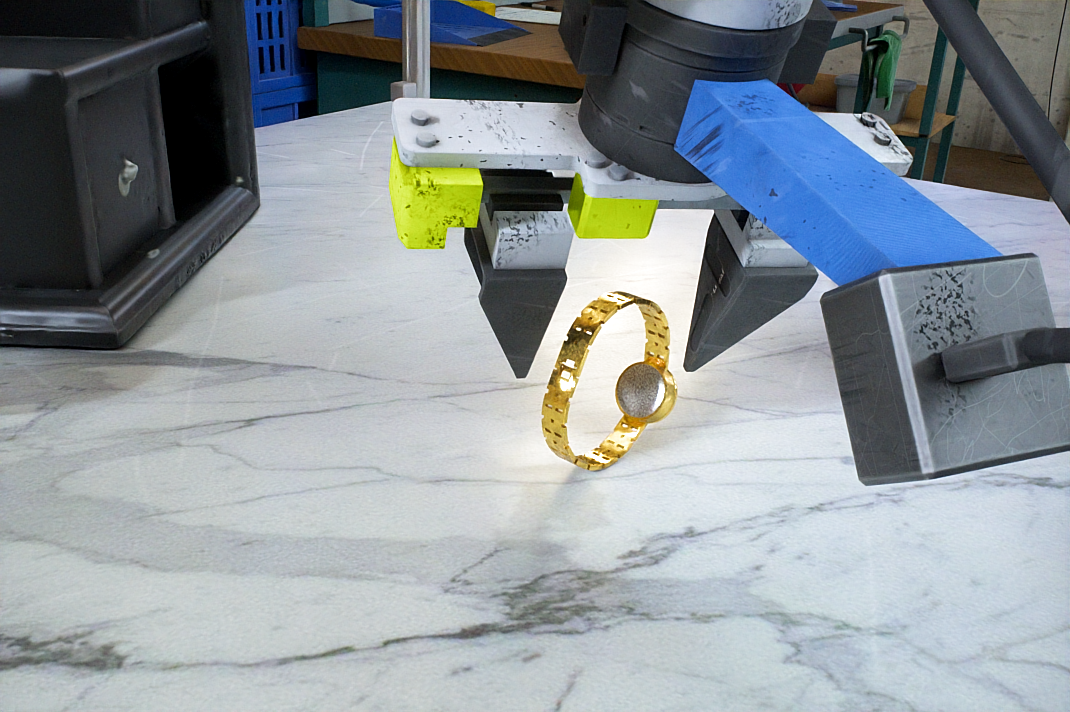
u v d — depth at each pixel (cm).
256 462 37.6
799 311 54.1
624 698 27.3
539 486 36.9
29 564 31.5
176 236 54.7
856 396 21.7
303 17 198.4
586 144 30.8
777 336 50.8
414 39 100.9
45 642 28.3
